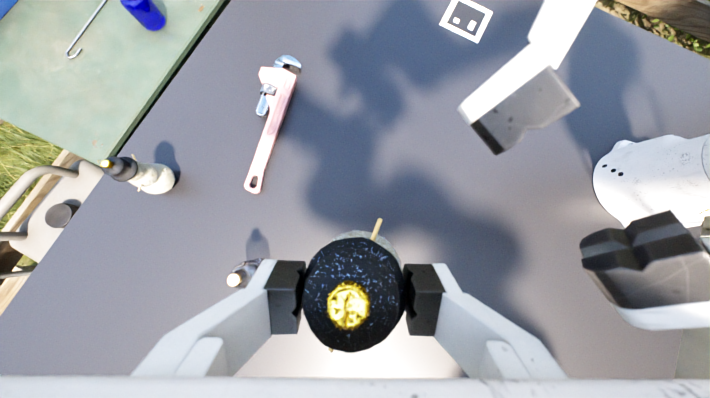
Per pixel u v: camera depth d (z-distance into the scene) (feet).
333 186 1.476
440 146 1.568
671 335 1.449
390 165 1.523
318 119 1.546
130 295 1.298
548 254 1.488
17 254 2.866
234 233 1.389
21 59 1.871
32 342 1.231
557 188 1.570
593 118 1.680
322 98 1.574
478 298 1.414
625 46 1.808
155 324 1.282
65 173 2.439
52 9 1.962
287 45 1.626
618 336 1.428
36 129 1.785
